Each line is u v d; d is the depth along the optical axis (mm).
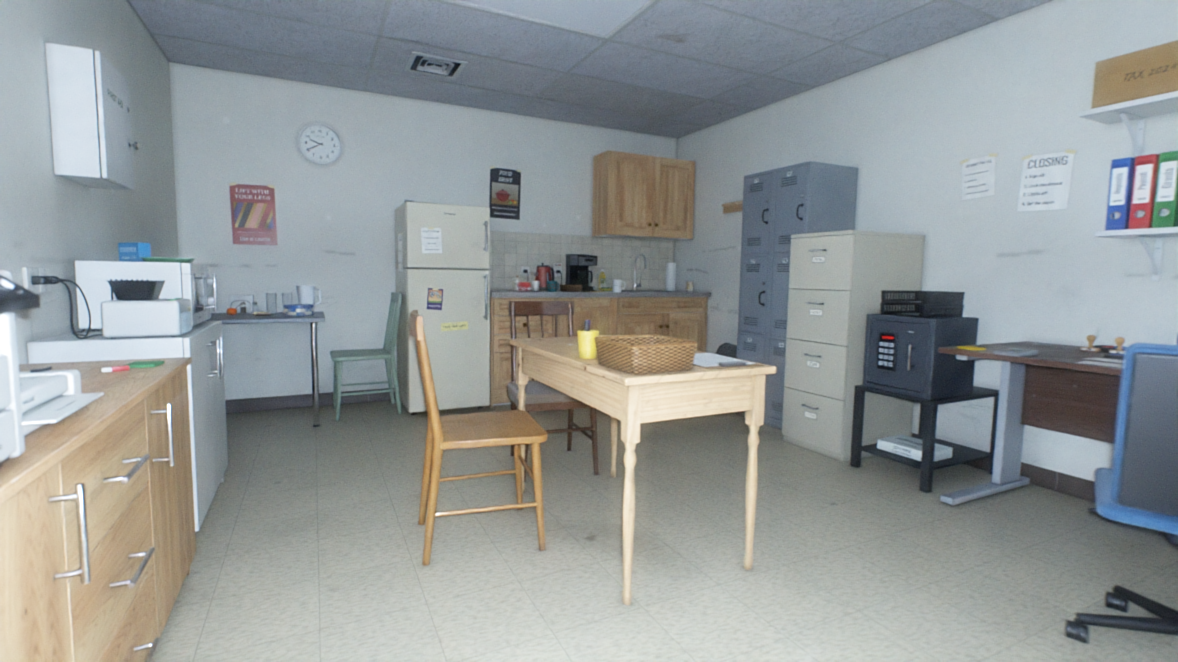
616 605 1762
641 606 1759
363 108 4300
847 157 3829
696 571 1974
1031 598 1837
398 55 3582
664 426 3892
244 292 4056
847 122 3822
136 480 1310
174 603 1737
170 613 1686
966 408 3170
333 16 3052
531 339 2618
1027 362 2241
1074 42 2681
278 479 2788
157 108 3431
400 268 4187
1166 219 2218
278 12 3014
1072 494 2731
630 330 4869
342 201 4291
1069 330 2729
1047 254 2802
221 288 3991
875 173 3642
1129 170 2314
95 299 2112
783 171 3758
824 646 1580
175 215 3808
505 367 4389
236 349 4064
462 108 4633
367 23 3131
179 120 3800
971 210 3119
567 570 1967
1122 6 2520
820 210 3629
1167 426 1341
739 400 1905
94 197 2389
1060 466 2776
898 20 2996
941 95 3250
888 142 3555
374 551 2081
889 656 1542
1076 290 2699
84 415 1100
